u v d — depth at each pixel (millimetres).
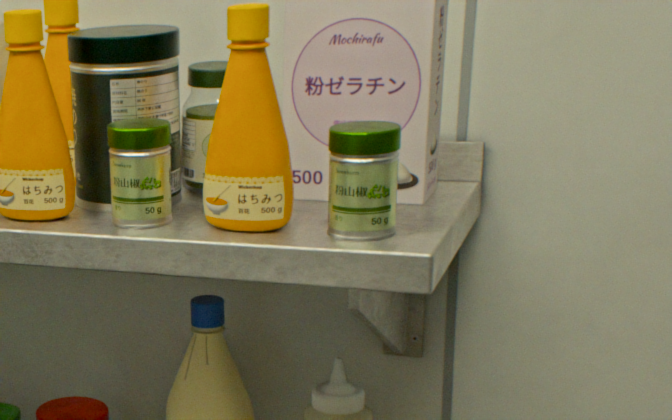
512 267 1144
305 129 1079
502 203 1130
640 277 1105
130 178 1025
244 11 955
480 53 1098
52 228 1056
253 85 971
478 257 1153
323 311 1229
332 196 969
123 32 1074
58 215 1075
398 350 1165
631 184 1084
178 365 1315
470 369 1189
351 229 963
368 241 963
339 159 953
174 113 1087
